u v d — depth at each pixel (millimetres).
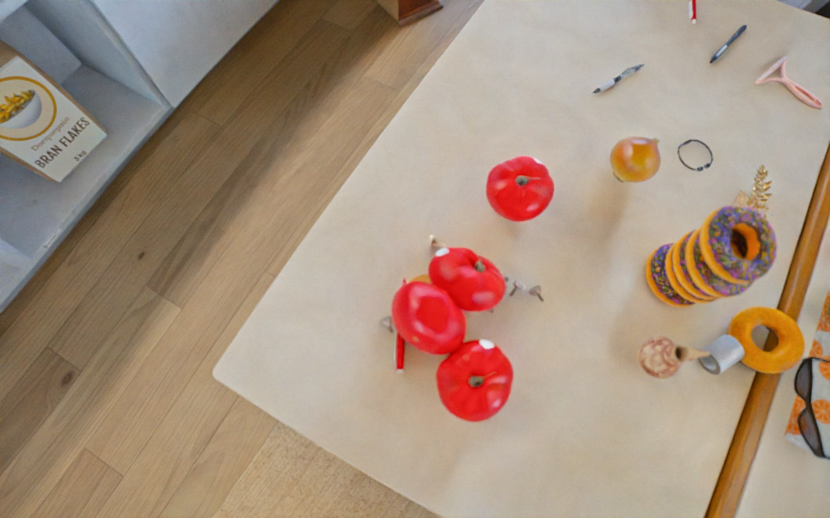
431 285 574
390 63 1701
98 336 1368
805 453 591
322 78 1674
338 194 709
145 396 1317
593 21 834
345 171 1556
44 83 1170
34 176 1402
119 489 1235
